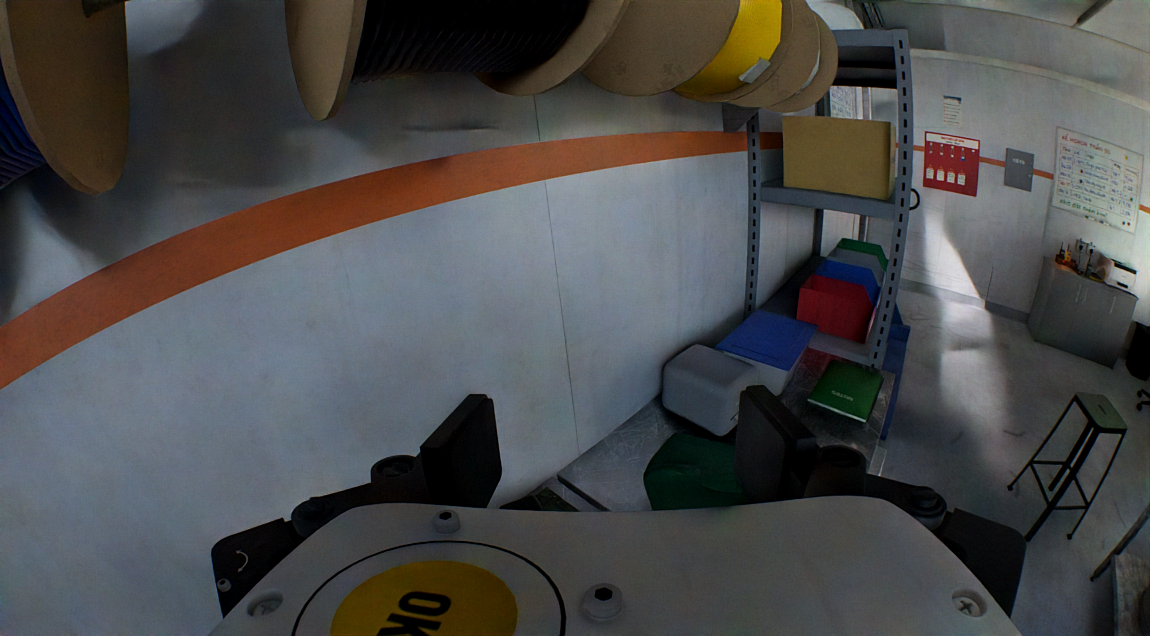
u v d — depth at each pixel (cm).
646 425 82.6
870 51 73.7
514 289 56.8
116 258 22.9
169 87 22.2
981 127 202.6
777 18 35.1
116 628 21.5
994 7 131.2
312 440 41.5
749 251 108.4
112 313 23.4
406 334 47.3
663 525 5.1
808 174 90.2
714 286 99.0
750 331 92.8
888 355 221.2
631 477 70.0
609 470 72.4
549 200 56.9
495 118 47.6
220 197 29.3
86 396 21.9
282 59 29.0
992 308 247.5
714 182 87.7
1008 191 202.1
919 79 232.9
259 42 26.8
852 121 75.1
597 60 41.1
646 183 70.7
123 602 23.3
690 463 70.0
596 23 23.0
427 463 9.0
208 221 29.1
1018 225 203.1
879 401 73.4
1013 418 141.0
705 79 39.2
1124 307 100.2
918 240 297.4
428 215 45.4
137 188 23.0
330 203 37.3
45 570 14.9
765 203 112.7
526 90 30.7
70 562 18.3
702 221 87.5
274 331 36.3
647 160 69.2
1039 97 139.0
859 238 333.0
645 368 85.4
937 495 5.2
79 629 16.6
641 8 34.0
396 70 22.2
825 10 72.7
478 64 25.5
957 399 174.5
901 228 72.3
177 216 26.7
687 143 76.6
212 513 33.4
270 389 37.1
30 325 16.2
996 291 240.2
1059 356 164.0
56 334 18.8
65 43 6.0
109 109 13.0
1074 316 151.4
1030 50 125.2
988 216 227.8
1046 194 168.0
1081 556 50.1
